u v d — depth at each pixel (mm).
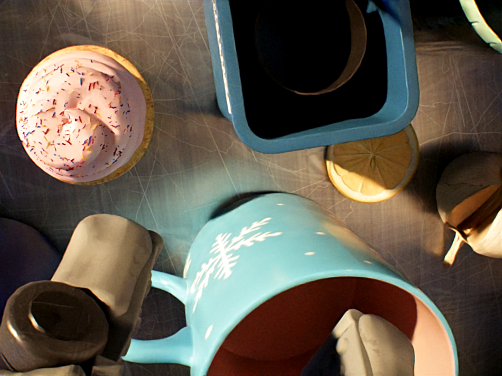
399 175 304
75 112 224
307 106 236
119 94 232
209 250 255
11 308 63
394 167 302
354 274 182
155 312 302
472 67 300
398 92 203
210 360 181
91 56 238
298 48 231
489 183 266
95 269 76
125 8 271
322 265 186
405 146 301
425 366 218
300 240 213
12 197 280
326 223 242
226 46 183
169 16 274
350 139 195
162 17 274
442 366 204
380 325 93
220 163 292
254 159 294
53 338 62
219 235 260
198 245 279
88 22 269
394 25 195
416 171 307
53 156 226
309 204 279
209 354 180
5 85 269
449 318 328
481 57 300
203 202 294
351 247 209
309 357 303
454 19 217
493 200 278
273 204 271
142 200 290
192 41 278
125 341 72
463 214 286
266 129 224
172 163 288
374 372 84
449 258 310
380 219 309
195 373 189
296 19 229
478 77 302
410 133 299
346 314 95
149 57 277
